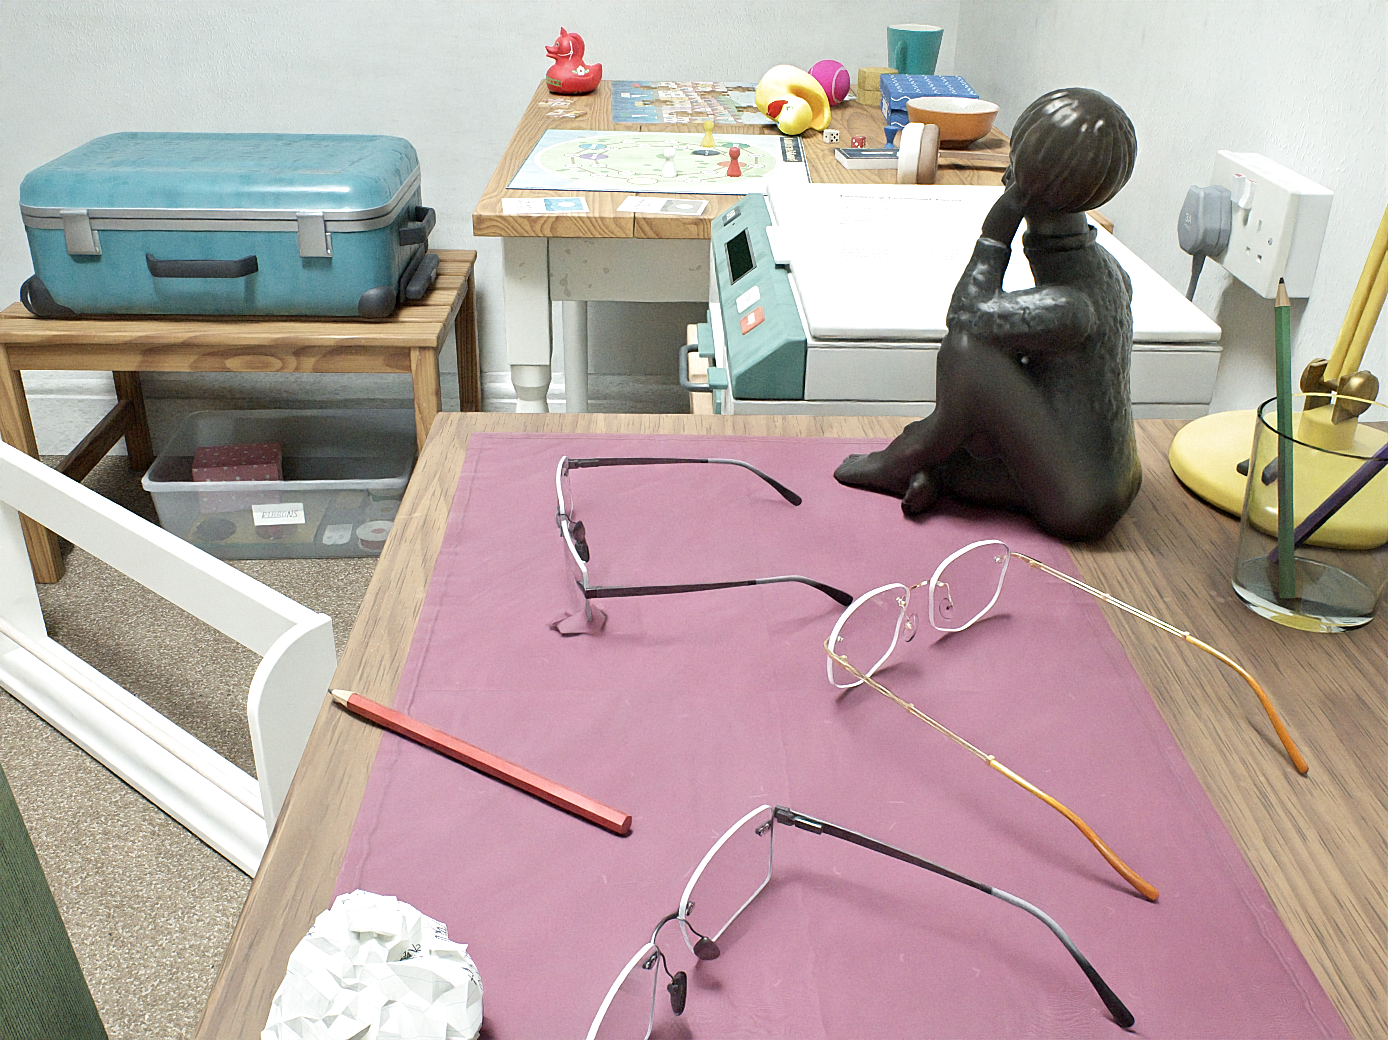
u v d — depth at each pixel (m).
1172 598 0.633
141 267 1.883
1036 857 0.465
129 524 1.547
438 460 0.758
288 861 0.457
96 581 2.086
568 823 0.477
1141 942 0.430
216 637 1.947
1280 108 1.063
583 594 0.577
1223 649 0.593
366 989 0.353
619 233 1.358
